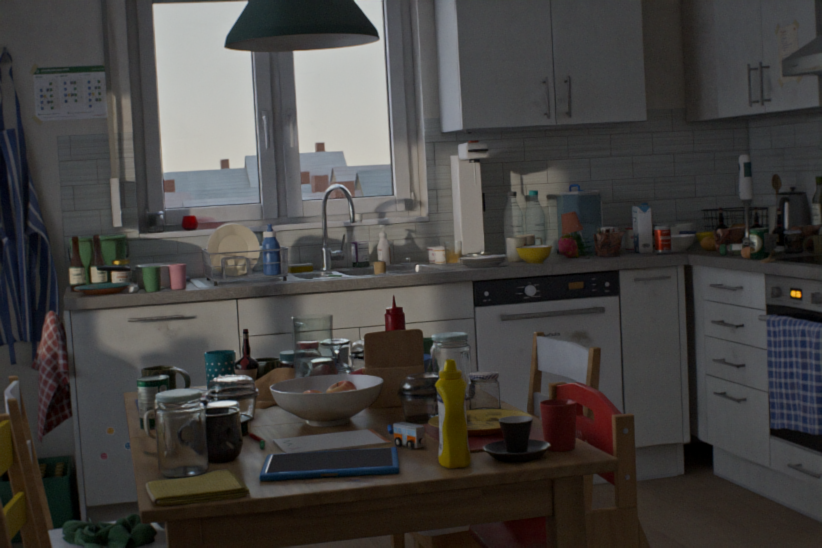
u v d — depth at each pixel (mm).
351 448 2523
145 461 2494
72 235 5103
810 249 4886
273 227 5286
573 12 5211
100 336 4585
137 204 5278
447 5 5204
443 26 5283
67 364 4530
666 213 5713
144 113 5245
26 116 5037
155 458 2518
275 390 2819
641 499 4891
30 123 5042
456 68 5140
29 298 4979
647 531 4456
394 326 3436
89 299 4530
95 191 5116
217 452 2432
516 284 4946
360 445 2529
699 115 5581
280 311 4737
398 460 2394
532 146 5546
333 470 2282
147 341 4626
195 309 4661
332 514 2206
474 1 5109
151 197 5270
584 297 5019
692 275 5199
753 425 4737
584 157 5606
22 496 2565
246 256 4940
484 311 4925
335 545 4498
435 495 2247
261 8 2668
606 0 5242
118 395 4611
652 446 5195
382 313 4829
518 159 5534
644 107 5307
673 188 5714
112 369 4601
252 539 2232
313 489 2201
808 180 5324
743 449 4824
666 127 5691
